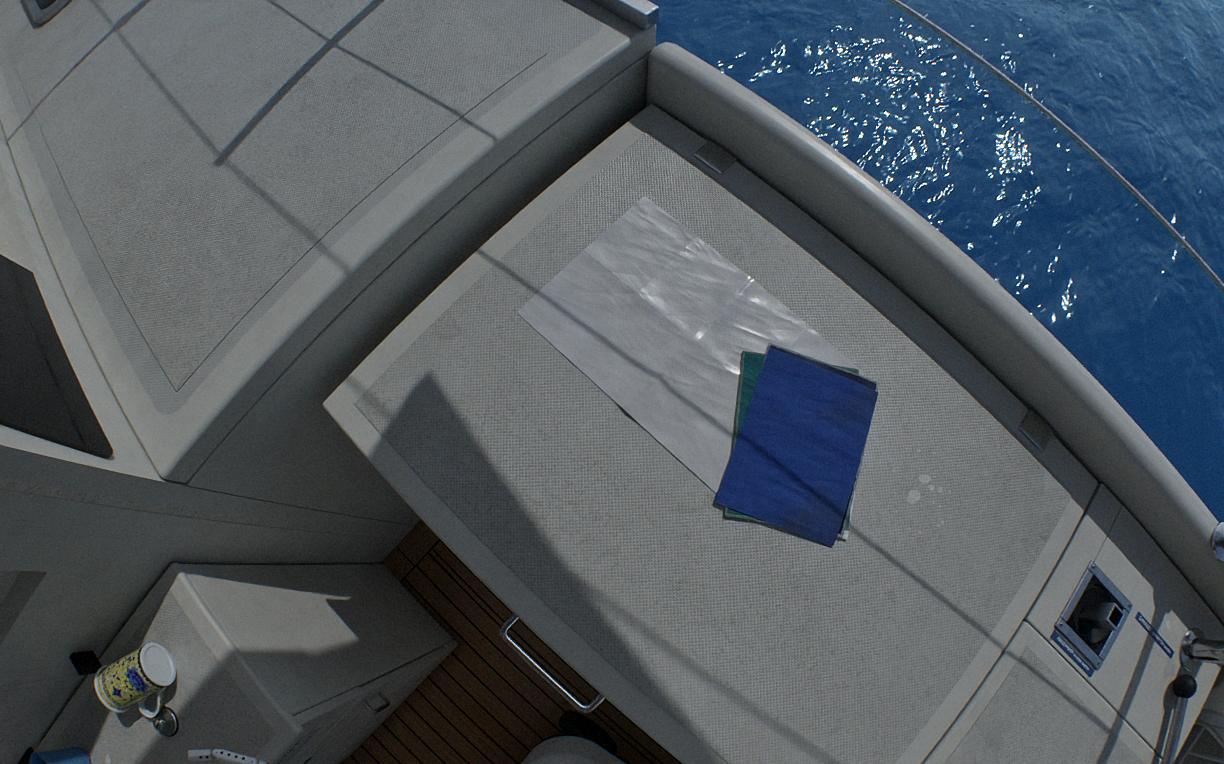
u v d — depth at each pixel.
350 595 1.283
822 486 0.777
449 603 1.641
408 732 1.537
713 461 0.791
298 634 0.944
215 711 0.708
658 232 0.880
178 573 0.764
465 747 1.530
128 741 0.684
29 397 0.482
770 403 0.803
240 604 0.857
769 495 0.773
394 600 1.493
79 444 0.524
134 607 0.750
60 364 0.589
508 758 1.524
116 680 0.643
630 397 0.810
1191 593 0.728
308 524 1.113
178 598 0.752
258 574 0.992
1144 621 0.719
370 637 1.185
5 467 0.415
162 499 0.677
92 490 0.548
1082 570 0.747
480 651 1.606
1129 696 0.690
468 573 1.664
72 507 0.530
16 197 0.751
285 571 1.100
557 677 1.589
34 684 0.605
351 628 1.145
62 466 0.487
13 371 0.478
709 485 0.783
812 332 0.839
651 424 0.804
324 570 1.273
